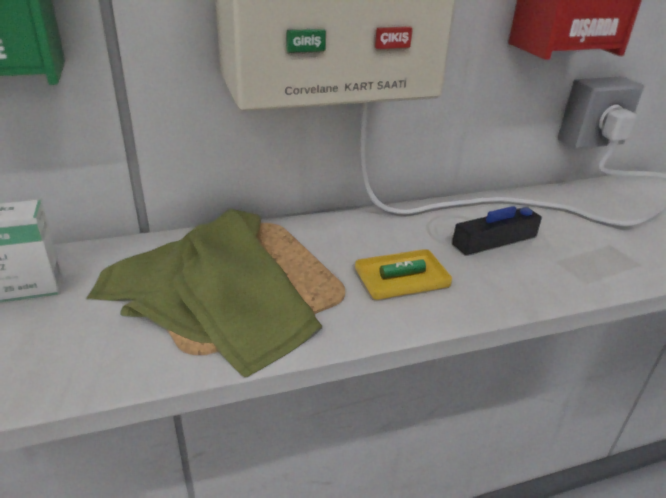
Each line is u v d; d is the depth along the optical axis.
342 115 0.641
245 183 0.650
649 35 0.713
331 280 0.574
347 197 0.706
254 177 0.649
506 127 0.723
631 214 0.729
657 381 1.238
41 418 0.419
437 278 0.586
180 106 0.578
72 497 0.852
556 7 0.570
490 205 0.734
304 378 0.480
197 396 0.452
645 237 0.681
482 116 0.702
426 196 0.744
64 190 0.588
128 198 0.615
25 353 0.475
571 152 0.782
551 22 0.580
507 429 1.147
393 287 0.570
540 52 0.603
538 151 0.762
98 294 0.544
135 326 0.509
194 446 0.875
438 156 0.715
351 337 0.509
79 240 0.624
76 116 0.551
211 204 0.651
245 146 0.625
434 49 0.503
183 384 0.453
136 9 0.516
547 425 1.191
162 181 0.617
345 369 0.491
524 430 1.172
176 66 0.555
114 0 0.506
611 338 1.080
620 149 0.809
